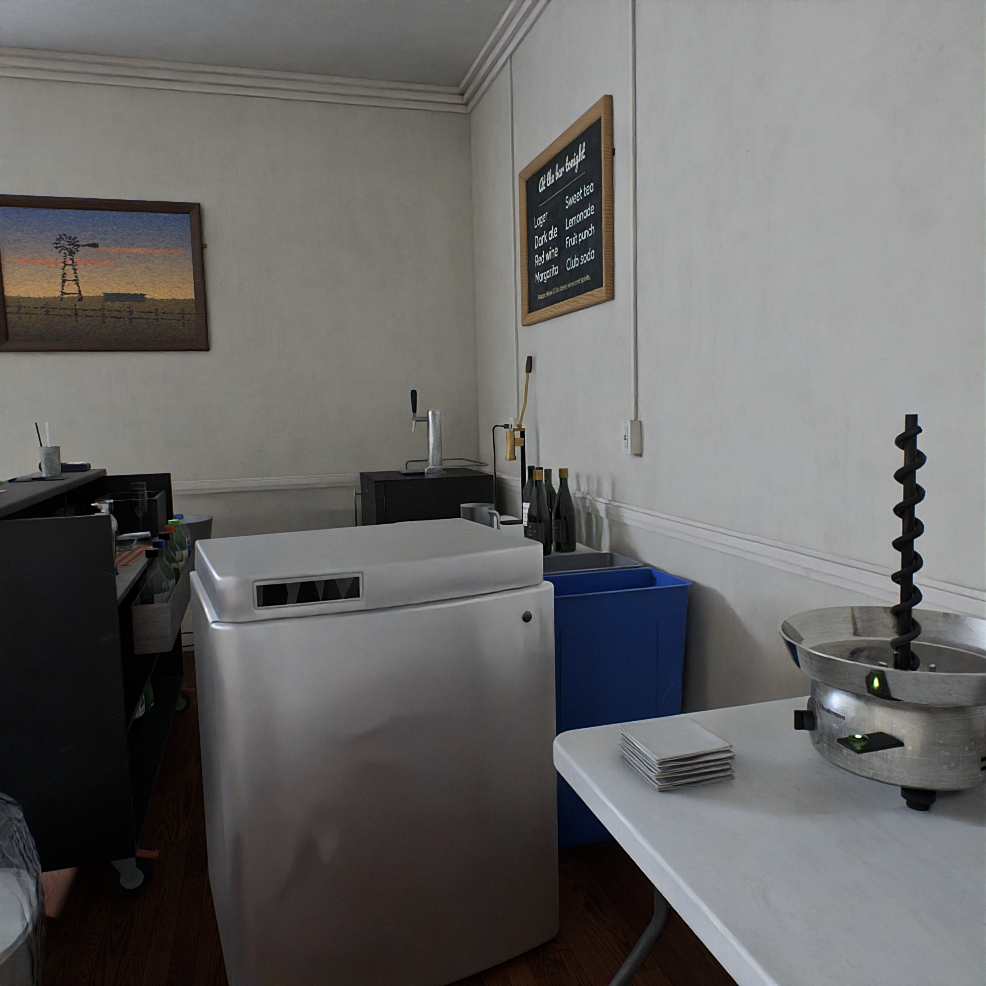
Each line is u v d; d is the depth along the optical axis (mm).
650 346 2651
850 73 1722
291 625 1561
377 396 4581
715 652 2365
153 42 3842
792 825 1037
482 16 3666
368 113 4422
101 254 4111
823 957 791
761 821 1049
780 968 777
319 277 4431
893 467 1664
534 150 3604
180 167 4186
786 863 952
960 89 1462
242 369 4364
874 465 1715
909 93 1573
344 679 1603
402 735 1659
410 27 3754
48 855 2053
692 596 2475
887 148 1634
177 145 4173
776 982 759
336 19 3660
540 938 1873
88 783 2063
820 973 769
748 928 837
